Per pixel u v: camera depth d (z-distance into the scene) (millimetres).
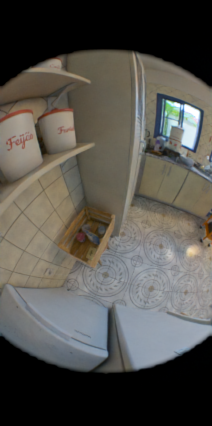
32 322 100
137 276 917
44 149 327
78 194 747
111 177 572
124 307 609
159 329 166
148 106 798
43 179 398
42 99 136
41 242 488
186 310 413
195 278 701
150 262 1012
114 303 718
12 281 253
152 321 296
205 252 906
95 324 289
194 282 667
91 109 278
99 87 163
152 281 848
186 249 1035
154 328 190
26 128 113
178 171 1049
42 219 466
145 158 1188
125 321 303
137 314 449
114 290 827
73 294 701
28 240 389
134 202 1695
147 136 1173
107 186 642
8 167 136
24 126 104
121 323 272
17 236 318
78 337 127
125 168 487
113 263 1047
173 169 1073
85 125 361
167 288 743
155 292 745
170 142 982
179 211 1519
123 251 1141
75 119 339
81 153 514
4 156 110
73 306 445
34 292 332
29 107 122
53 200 513
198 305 369
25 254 371
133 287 833
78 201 779
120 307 587
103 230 705
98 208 882
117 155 446
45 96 127
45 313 206
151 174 1317
